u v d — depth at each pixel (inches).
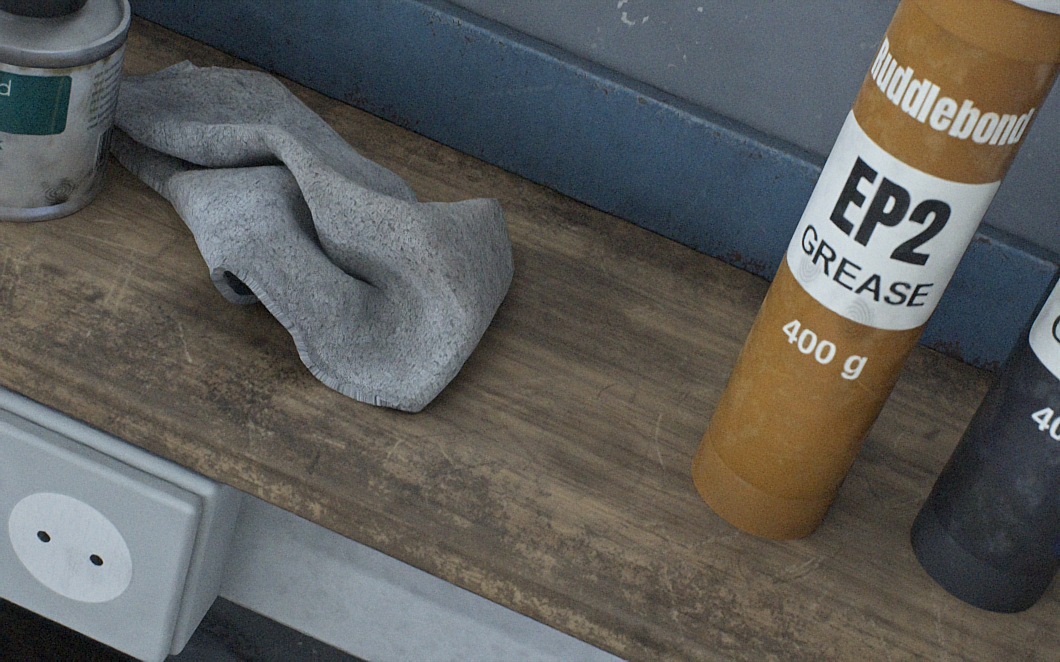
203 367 23.76
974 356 28.94
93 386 22.97
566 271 27.95
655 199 29.15
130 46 29.51
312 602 26.16
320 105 29.74
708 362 27.11
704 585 23.18
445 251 24.35
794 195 28.36
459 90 29.16
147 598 24.33
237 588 26.48
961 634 23.85
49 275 24.34
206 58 29.89
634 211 29.39
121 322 24.00
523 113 29.03
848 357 22.30
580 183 29.42
